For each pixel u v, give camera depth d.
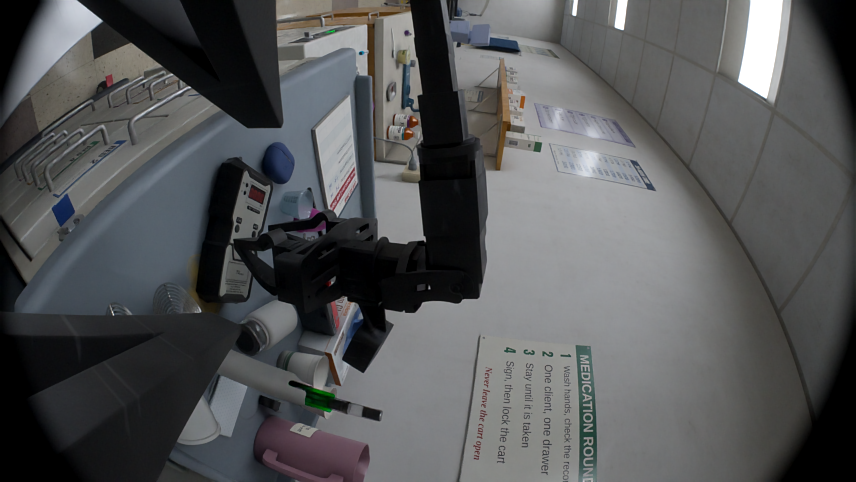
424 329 0.846
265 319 0.383
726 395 0.596
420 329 0.846
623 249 1.110
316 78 0.497
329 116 0.557
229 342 0.053
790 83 0.702
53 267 0.126
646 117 2.382
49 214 0.190
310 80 0.480
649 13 2.116
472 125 1.910
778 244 0.852
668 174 1.638
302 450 0.403
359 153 0.760
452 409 0.674
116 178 0.244
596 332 0.834
